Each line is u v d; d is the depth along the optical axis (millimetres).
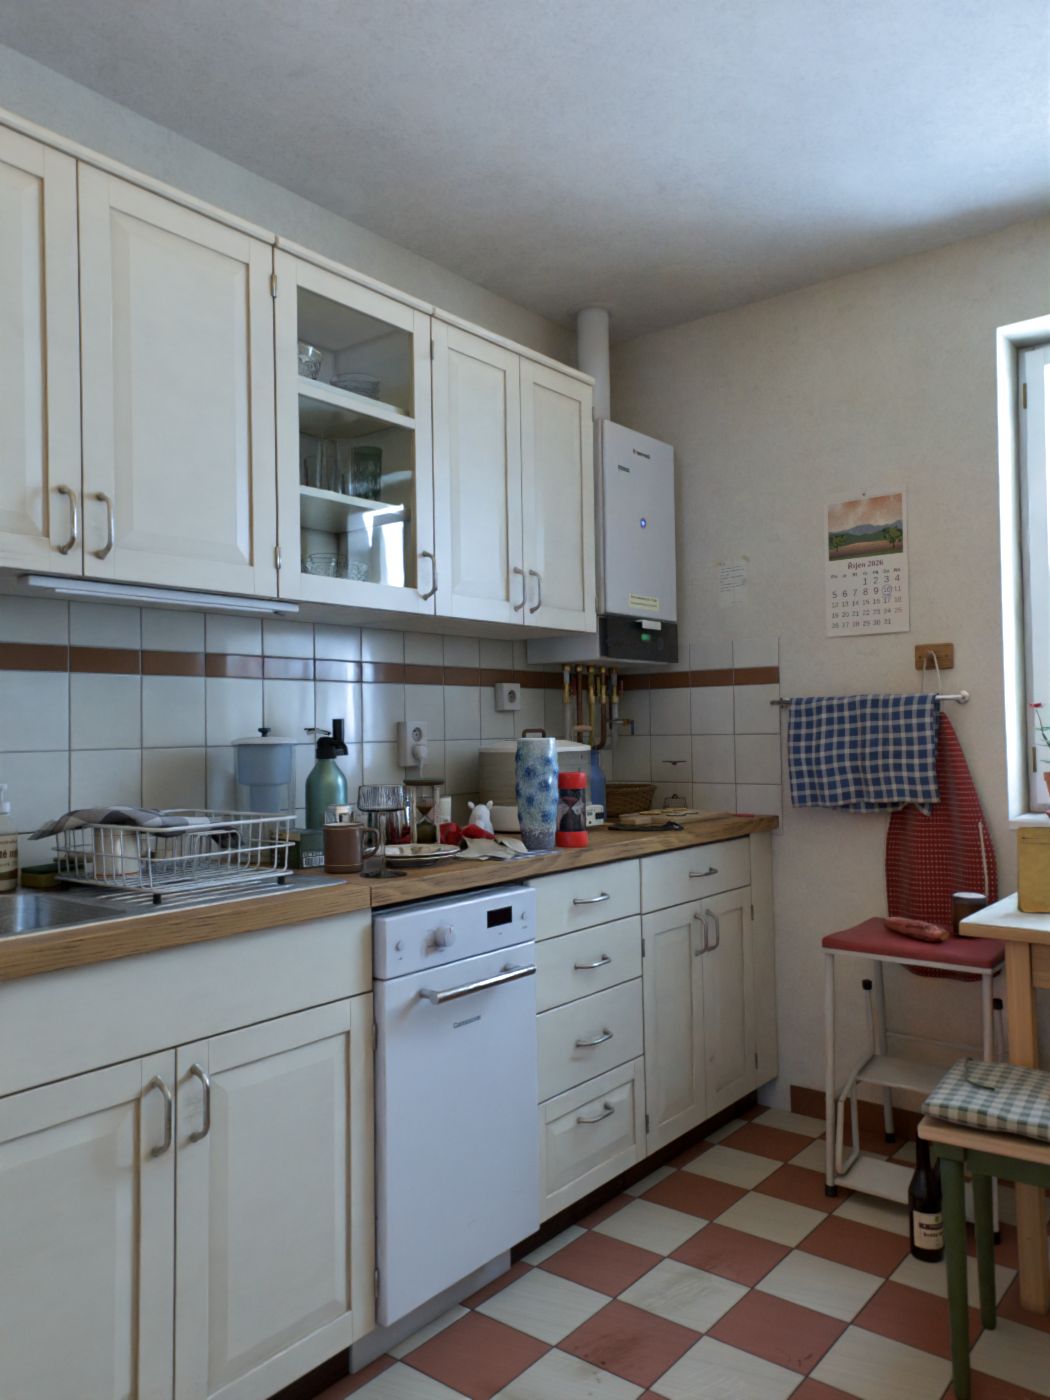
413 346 2382
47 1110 1409
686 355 3376
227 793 2320
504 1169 2107
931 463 2892
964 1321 1801
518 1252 2275
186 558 1898
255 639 2392
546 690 3250
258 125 2260
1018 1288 2155
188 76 2096
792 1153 2822
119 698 2126
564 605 2816
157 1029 1537
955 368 2857
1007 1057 2685
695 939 2781
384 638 2710
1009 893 2754
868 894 2985
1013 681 2834
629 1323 2038
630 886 2542
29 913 1812
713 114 2246
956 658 2842
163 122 2248
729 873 2943
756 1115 3095
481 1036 2065
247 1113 1657
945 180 2540
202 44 2001
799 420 3132
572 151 2375
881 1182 2518
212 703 2297
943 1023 2855
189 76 2096
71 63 2057
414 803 2289
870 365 3002
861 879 2998
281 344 2084
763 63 2082
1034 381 2882
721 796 3267
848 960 3020
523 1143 2157
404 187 2517
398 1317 1869
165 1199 1541
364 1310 1835
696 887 2794
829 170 2480
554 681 3284
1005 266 2783
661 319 3345
